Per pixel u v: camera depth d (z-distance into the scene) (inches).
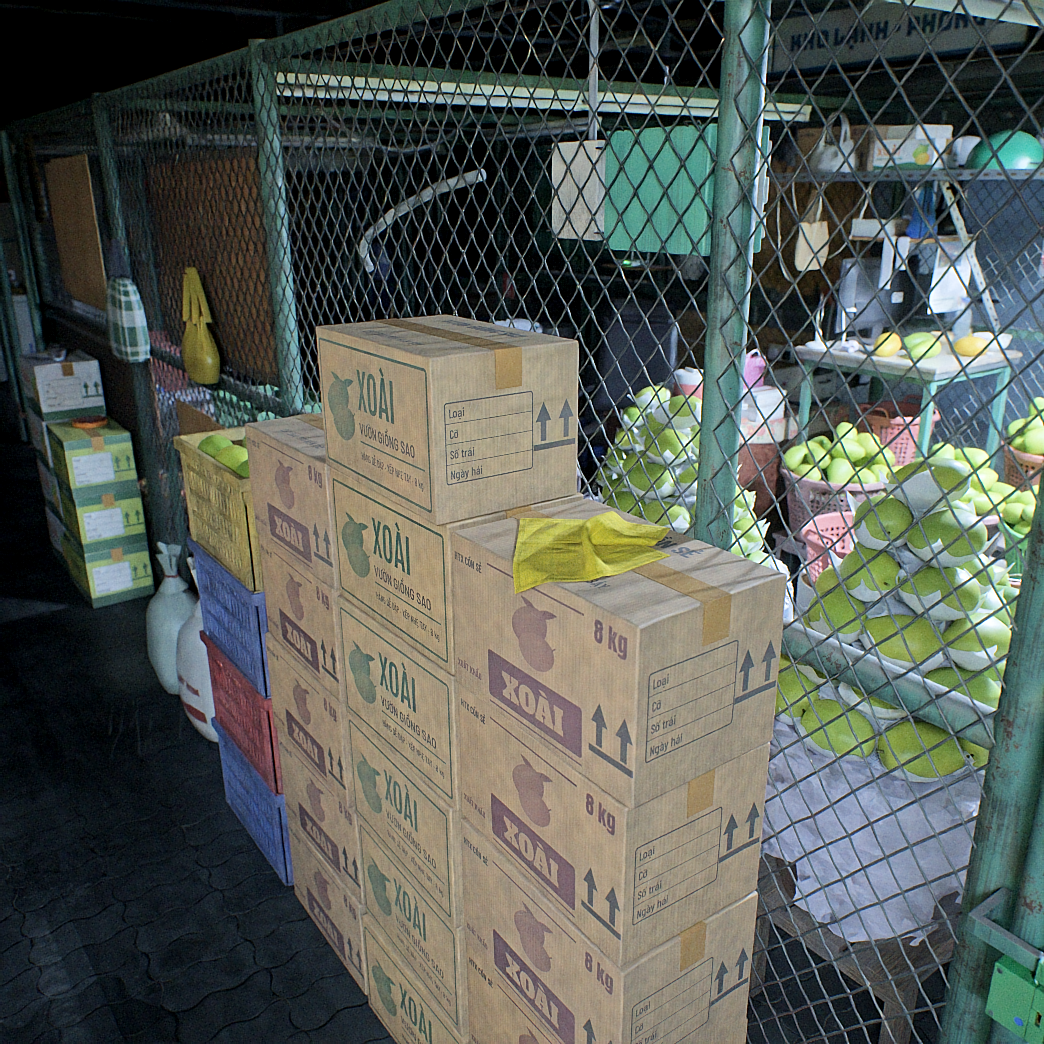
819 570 130.34
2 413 282.00
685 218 53.43
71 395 173.70
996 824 44.34
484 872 62.05
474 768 60.95
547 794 53.79
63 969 91.17
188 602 138.16
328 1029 84.47
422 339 60.64
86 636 158.98
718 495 55.72
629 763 47.02
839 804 67.63
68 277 186.06
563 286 260.13
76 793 117.70
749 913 56.82
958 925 47.93
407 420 57.81
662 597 47.46
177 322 136.68
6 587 178.78
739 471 174.48
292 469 75.89
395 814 72.55
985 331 167.56
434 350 56.54
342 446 66.96
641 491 94.83
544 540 55.05
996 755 43.82
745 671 50.33
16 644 156.36
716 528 56.42
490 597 54.44
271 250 101.96
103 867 104.83
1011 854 44.29
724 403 53.88
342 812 83.43
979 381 227.20
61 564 189.55
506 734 56.52
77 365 172.99
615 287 243.52
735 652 49.34
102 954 92.92
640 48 567.12
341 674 76.95
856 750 68.31
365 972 87.09
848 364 161.39
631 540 53.76
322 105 85.57
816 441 161.95
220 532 94.98
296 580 80.56
